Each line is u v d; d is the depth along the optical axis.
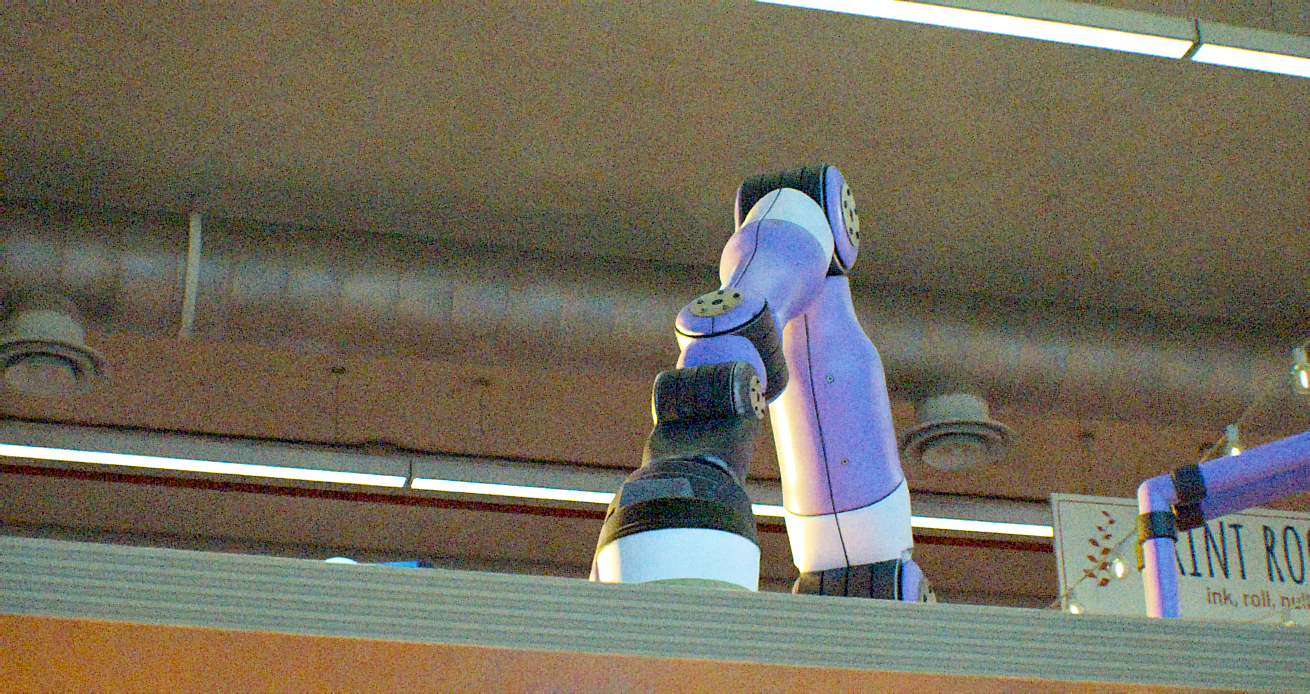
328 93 6.126
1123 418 7.022
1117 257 7.006
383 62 6.006
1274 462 1.443
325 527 8.693
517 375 7.614
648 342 6.601
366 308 6.414
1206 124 6.352
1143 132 6.383
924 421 6.799
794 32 5.931
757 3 5.815
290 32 5.875
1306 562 6.408
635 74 6.085
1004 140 6.408
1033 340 6.851
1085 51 6.029
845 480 1.428
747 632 0.776
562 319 6.534
